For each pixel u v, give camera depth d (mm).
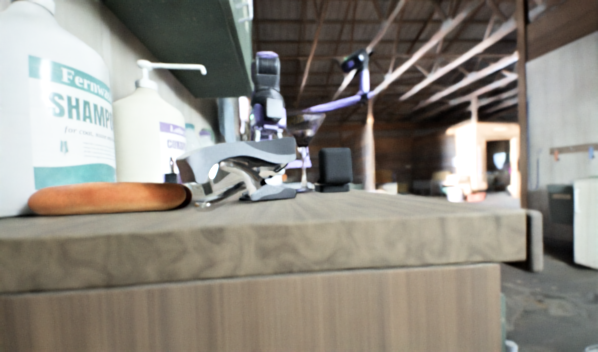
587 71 2423
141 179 493
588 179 2055
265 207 235
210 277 149
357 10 6392
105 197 225
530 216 163
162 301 147
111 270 144
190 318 148
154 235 146
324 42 7217
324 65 8125
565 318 1438
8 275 140
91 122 289
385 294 157
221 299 150
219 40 773
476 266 162
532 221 163
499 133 8172
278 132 455
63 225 175
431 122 11676
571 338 1257
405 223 157
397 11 3810
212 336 150
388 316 158
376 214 166
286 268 152
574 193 2170
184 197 243
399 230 157
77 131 274
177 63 911
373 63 8194
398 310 158
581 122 2510
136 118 490
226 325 150
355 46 7478
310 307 154
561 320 1422
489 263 164
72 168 268
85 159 281
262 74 463
